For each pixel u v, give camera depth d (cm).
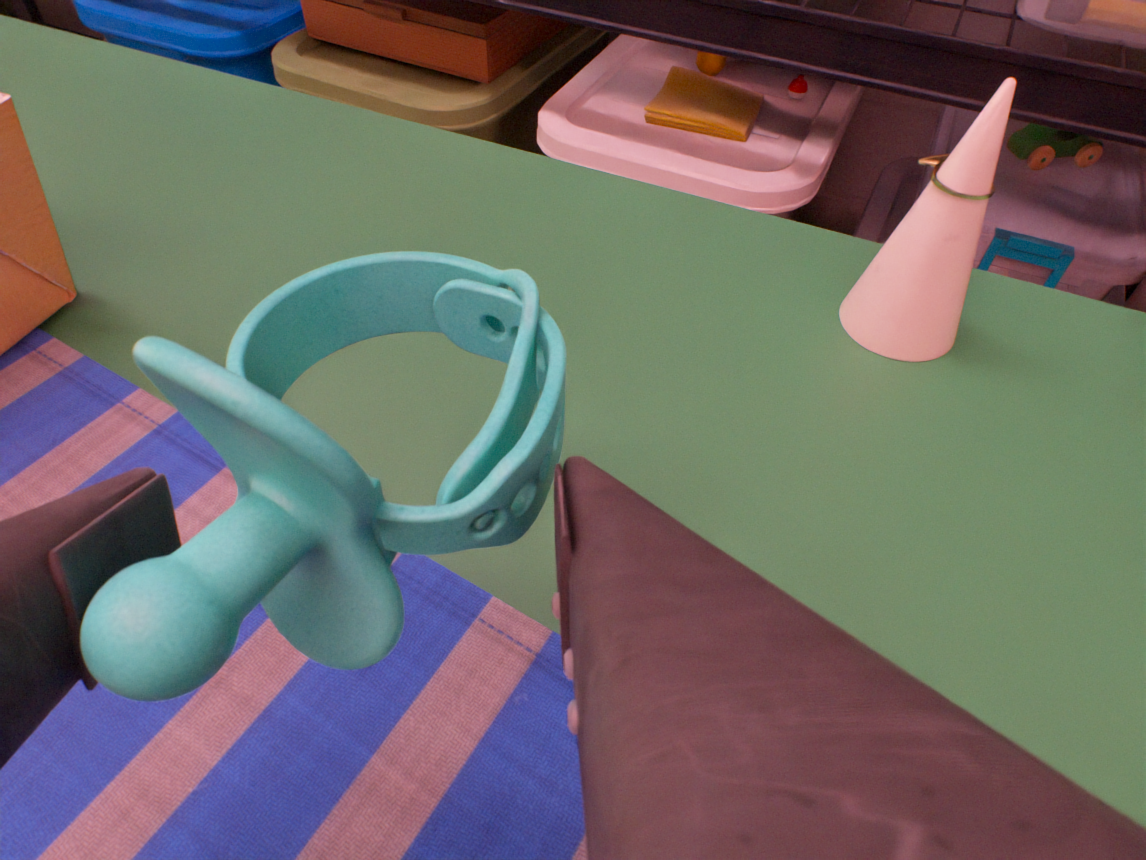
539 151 130.3
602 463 21.8
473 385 23.9
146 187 31.2
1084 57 117.6
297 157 33.2
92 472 20.9
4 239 22.0
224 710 16.6
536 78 112.3
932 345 24.7
